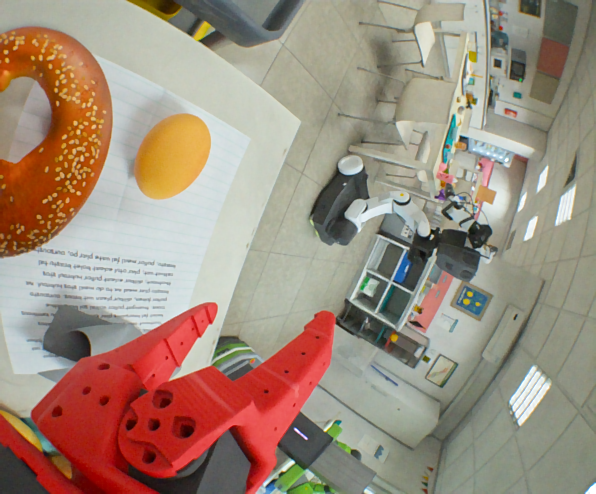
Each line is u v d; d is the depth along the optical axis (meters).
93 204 0.116
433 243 1.451
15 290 0.082
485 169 6.217
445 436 2.550
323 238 1.936
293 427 1.143
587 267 1.179
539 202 3.247
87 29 0.061
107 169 0.115
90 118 0.076
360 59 1.501
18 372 0.085
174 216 0.166
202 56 0.125
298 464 1.001
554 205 2.416
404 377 3.128
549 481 0.410
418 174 2.280
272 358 0.073
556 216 2.261
